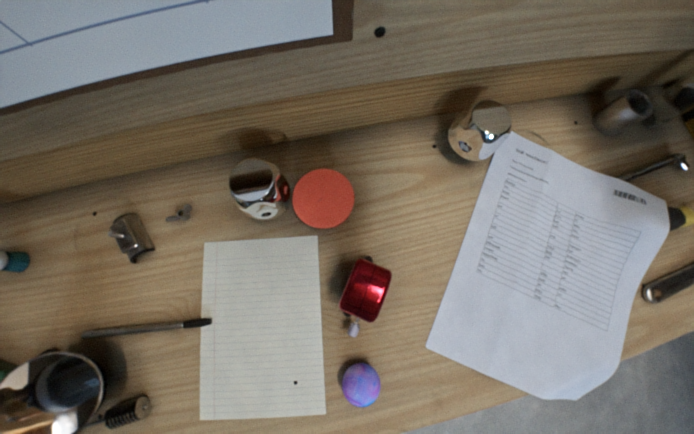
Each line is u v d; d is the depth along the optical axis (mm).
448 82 259
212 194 291
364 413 242
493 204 293
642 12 178
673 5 174
